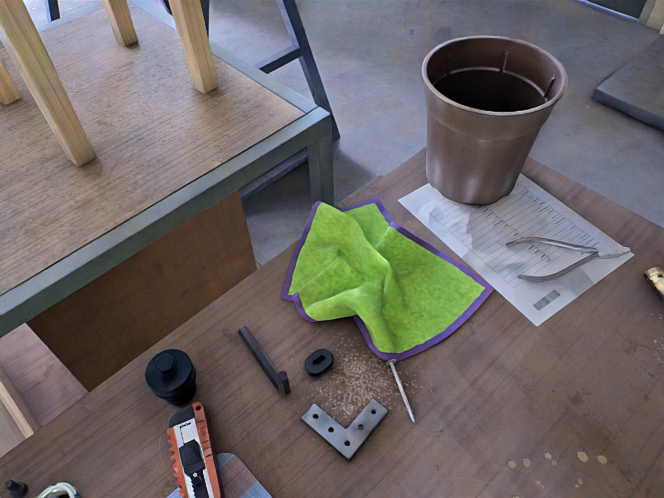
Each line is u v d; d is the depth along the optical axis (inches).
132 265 34.57
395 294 22.84
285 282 24.38
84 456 19.74
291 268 24.87
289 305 23.68
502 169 24.97
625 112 76.25
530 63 25.47
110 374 39.13
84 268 23.33
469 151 24.18
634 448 19.20
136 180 26.48
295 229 65.33
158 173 26.76
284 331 22.84
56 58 34.15
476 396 20.67
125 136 28.76
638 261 24.53
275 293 24.13
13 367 44.93
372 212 26.98
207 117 29.57
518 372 21.24
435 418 20.17
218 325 23.15
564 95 80.72
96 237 24.15
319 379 21.37
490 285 23.86
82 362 36.34
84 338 35.20
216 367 21.87
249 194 65.00
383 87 83.77
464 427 19.92
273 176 66.42
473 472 18.88
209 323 23.24
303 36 56.78
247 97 30.65
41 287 22.47
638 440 19.38
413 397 20.74
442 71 26.24
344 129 77.43
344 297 22.11
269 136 28.44
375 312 21.80
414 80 84.68
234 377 21.56
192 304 41.37
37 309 22.78
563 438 19.52
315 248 25.57
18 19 21.55
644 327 22.33
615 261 24.56
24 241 24.15
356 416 20.34
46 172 27.12
